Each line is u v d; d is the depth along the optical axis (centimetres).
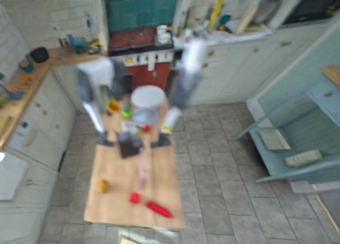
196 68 35.2
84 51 150.0
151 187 68.2
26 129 124.5
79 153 199.7
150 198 65.6
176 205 62.5
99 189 64.9
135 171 73.7
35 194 139.3
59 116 179.5
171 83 185.1
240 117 190.1
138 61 146.1
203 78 164.7
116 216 63.9
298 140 135.5
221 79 164.8
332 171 111.8
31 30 157.0
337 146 109.4
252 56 138.9
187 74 36.7
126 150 67.9
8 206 108.9
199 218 137.7
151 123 86.5
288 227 124.2
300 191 131.8
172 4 131.5
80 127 225.8
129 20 144.1
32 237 135.7
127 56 138.3
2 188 100.4
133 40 136.2
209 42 127.6
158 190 67.0
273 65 146.6
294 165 125.0
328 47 115.7
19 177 115.2
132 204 65.5
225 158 164.4
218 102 203.9
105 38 139.5
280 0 113.7
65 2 133.7
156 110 91.6
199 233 131.6
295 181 133.3
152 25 147.1
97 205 67.7
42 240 149.0
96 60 148.2
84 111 237.7
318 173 120.3
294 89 139.8
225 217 134.9
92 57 145.5
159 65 149.3
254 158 159.3
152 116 87.6
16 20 149.1
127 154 73.2
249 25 123.8
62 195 171.3
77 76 44.4
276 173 127.4
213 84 171.1
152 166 73.7
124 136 59.4
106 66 47.7
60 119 182.0
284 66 146.6
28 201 130.2
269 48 132.0
